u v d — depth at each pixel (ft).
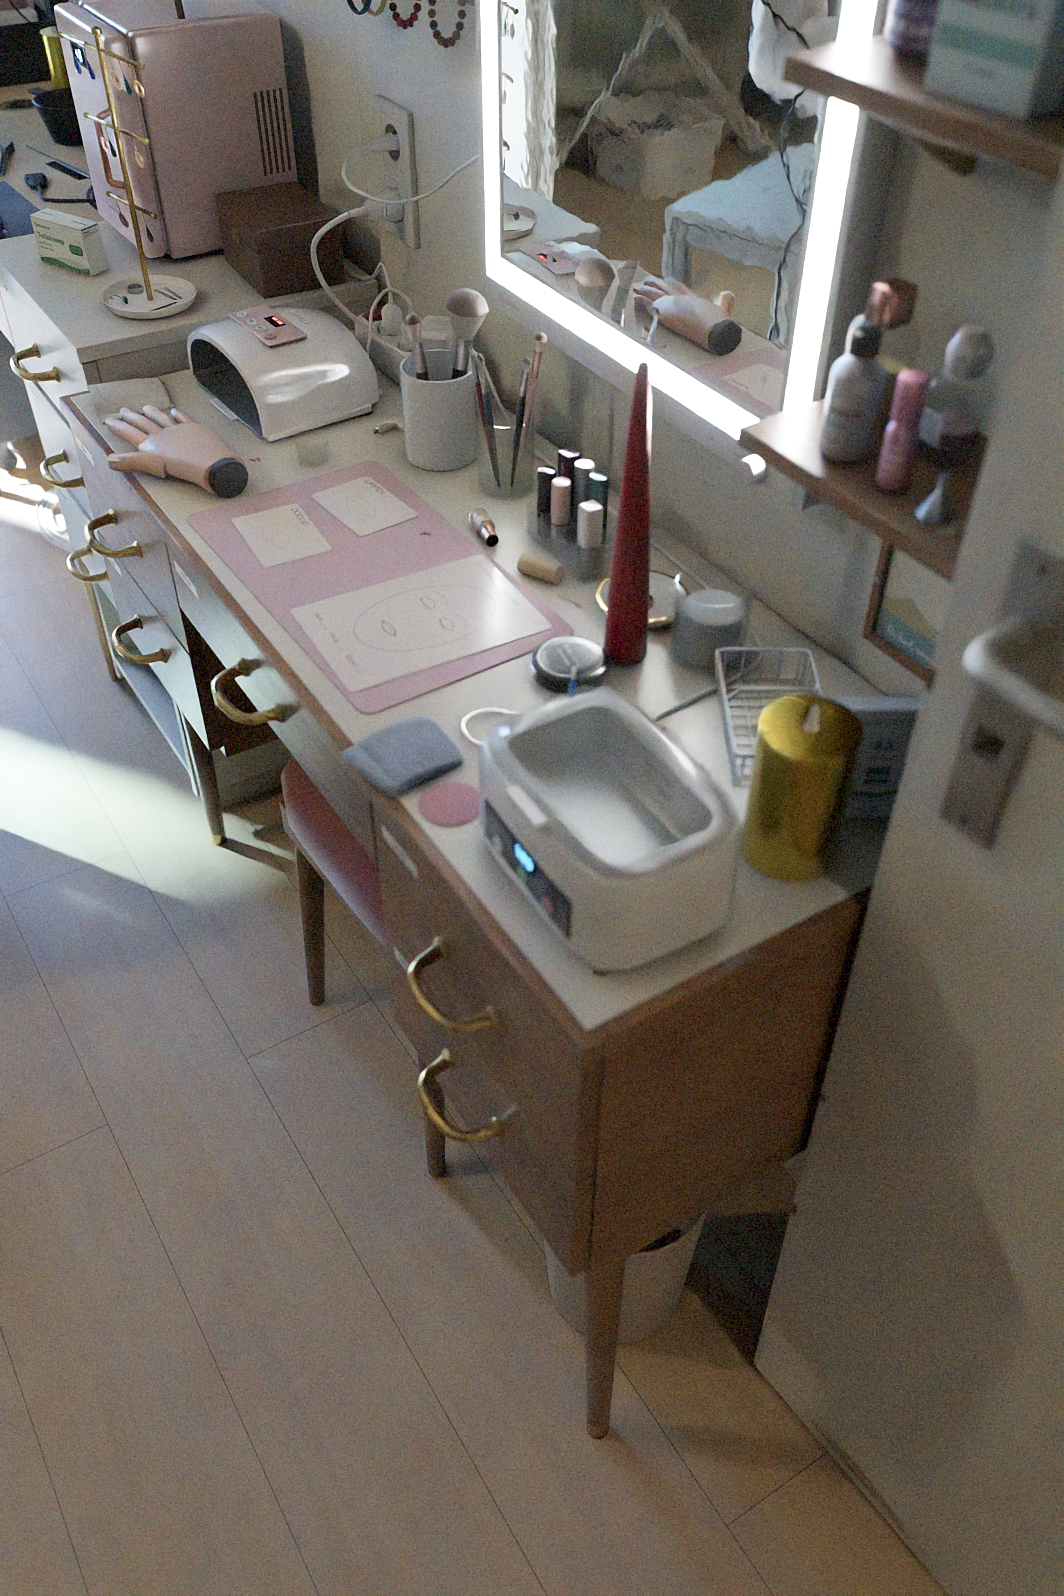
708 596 3.975
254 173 5.893
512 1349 5.002
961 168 3.030
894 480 3.054
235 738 5.370
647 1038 3.114
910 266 3.314
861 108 2.647
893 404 2.968
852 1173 3.822
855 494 3.078
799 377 3.619
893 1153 3.607
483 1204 5.441
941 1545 4.295
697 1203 3.857
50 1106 5.783
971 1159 3.333
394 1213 5.410
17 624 8.417
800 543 4.056
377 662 3.994
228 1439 4.765
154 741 7.585
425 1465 4.701
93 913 6.611
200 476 4.658
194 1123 5.720
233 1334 5.043
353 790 3.809
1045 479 2.356
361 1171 5.550
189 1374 4.933
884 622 3.811
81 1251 5.289
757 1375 4.938
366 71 5.322
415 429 4.780
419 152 5.191
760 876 3.357
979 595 2.581
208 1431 4.785
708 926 3.140
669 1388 4.900
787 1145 3.972
